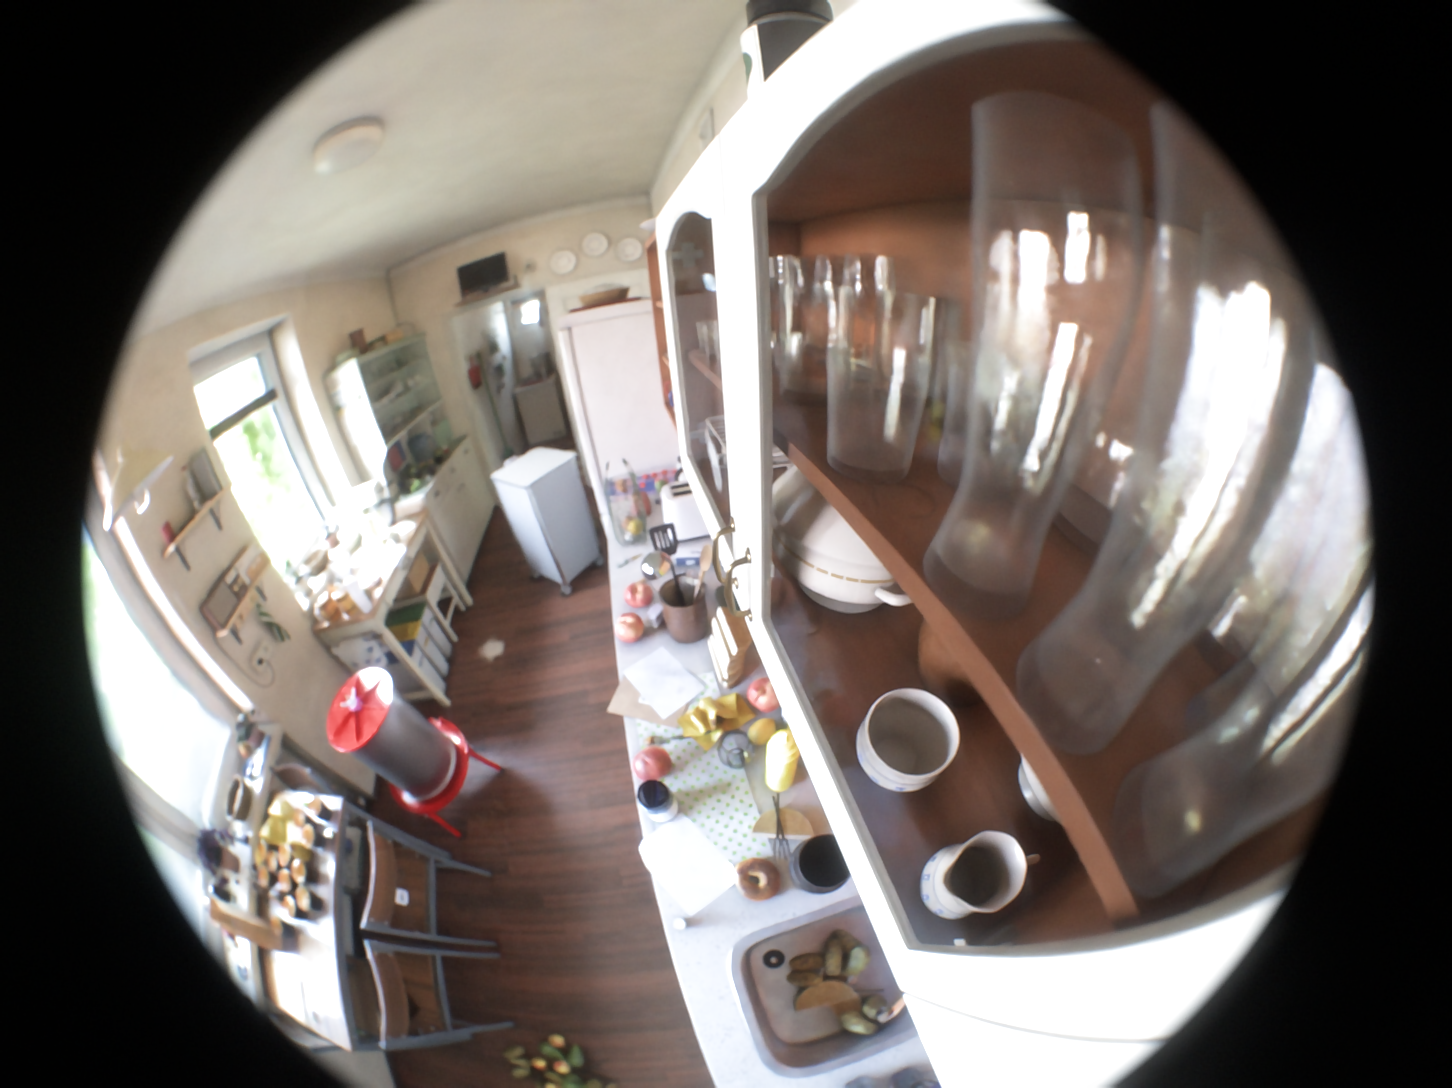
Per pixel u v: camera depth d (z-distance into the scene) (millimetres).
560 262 2437
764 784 849
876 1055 308
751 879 675
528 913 1113
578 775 1663
